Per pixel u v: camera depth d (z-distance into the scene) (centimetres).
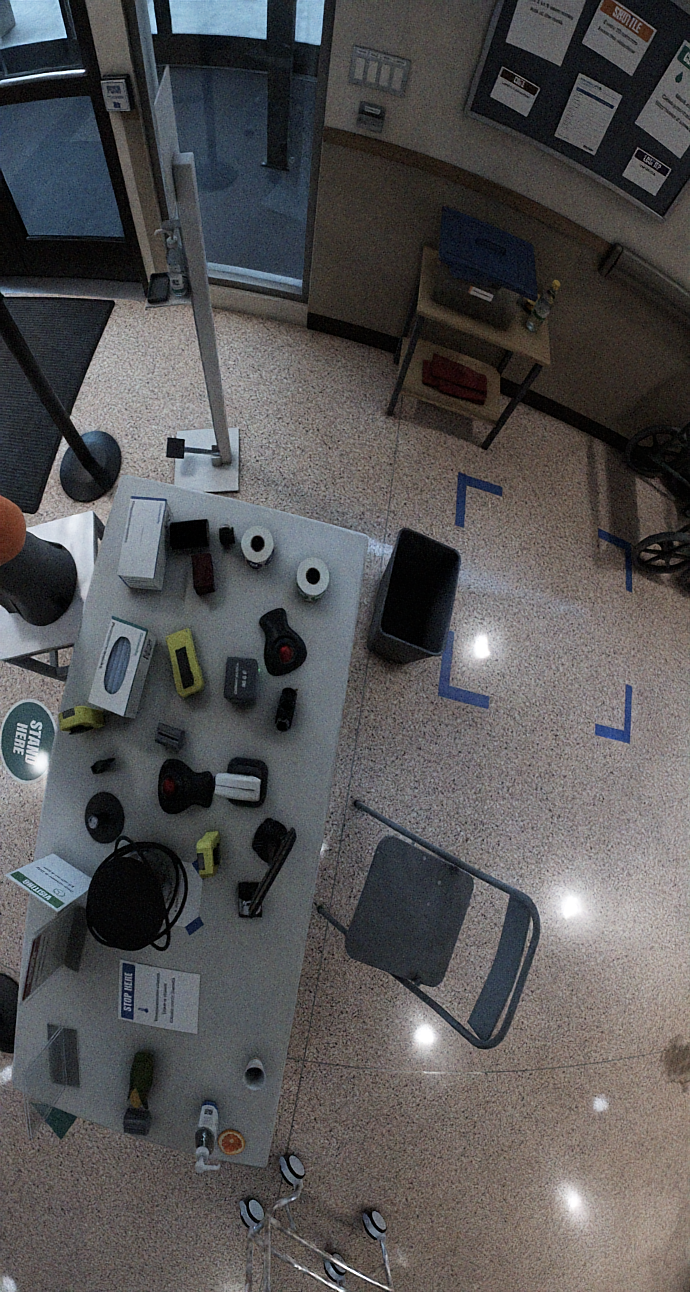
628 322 157.0
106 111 119.1
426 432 211.5
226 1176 141.6
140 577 100.2
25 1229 121.0
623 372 181.3
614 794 190.3
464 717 188.3
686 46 62.3
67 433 160.8
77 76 107.0
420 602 194.3
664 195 104.5
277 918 98.3
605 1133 158.4
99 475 184.9
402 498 203.1
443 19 83.8
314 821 103.3
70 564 123.3
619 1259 141.9
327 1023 159.8
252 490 195.5
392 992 164.7
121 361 200.8
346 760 179.7
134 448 193.1
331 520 197.1
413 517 202.0
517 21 77.5
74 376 195.9
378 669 187.7
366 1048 159.2
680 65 67.7
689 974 177.8
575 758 191.0
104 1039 87.7
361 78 104.8
